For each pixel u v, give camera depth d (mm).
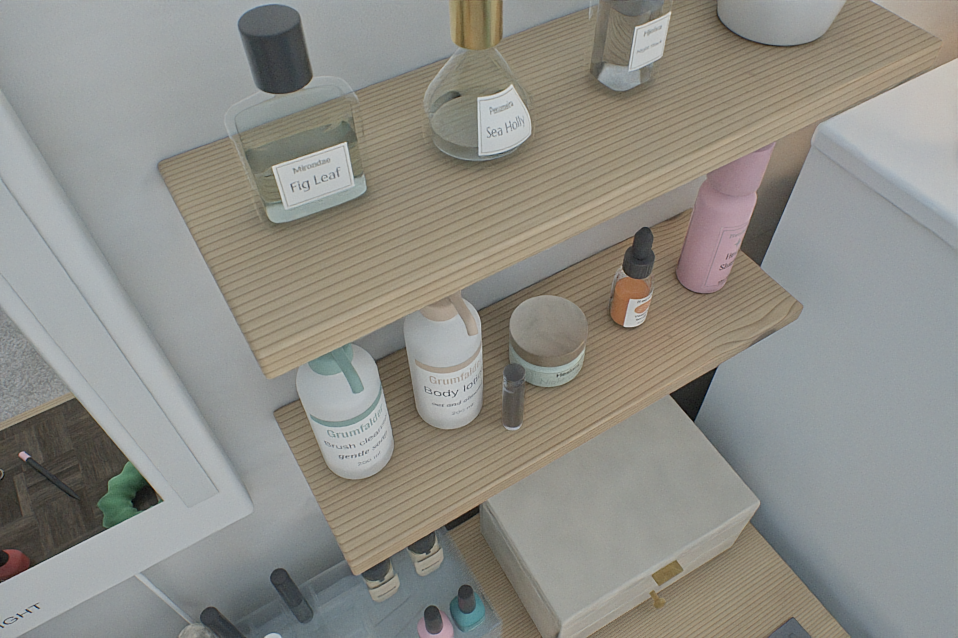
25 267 353
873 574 793
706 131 397
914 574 736
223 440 586
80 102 349
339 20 391
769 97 414
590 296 658
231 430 583
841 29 454
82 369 414
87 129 360
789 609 830
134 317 414
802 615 826
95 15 327
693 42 448
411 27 418
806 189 644
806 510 849
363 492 547
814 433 777
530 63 437
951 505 655
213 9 353
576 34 455
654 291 661
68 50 331
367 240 351
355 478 548
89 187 381
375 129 402
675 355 618
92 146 367
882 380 663
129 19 336
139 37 343
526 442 570
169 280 449
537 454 564
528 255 366
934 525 684
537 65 436
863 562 799
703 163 394
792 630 814
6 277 351
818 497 819
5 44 316
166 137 384
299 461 564
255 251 348
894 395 658
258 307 327
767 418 838
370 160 386
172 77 364
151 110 370
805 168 635
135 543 559
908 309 605
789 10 419
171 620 743
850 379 697
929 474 662
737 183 556
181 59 361
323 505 541
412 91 422
